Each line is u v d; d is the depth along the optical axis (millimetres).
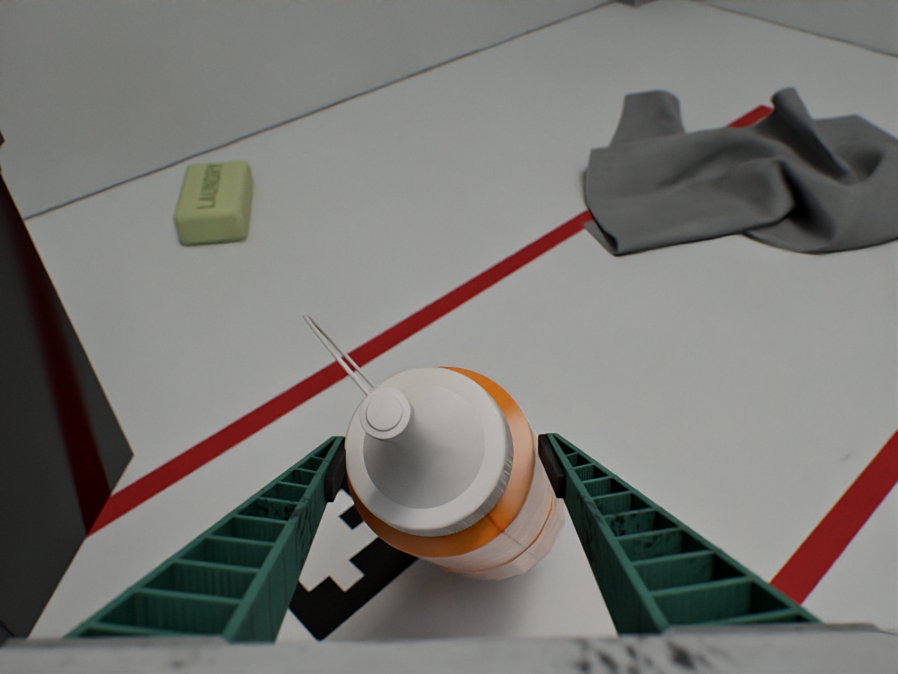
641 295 528
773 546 376
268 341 495
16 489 327
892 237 566
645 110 690
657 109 679
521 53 866
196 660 65
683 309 516
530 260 560
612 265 555
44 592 352
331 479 158
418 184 646
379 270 553
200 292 536
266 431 436
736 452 421
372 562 371
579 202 621
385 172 662
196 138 680
